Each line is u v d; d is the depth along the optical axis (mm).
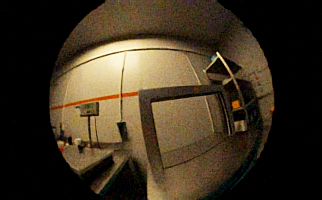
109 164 274
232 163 168
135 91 931
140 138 758
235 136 404
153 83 1009
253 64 814
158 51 1269
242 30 623
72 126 571
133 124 797
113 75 956
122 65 1000
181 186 171
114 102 837
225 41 1436
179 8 843
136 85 960
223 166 189
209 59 1538
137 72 1031
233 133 460
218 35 1473
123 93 894
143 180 566
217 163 236
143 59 1138
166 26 1360
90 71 912
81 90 780
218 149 371
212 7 589
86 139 592
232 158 201
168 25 1334
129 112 833
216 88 580
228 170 144
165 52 1288
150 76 1040
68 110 616
